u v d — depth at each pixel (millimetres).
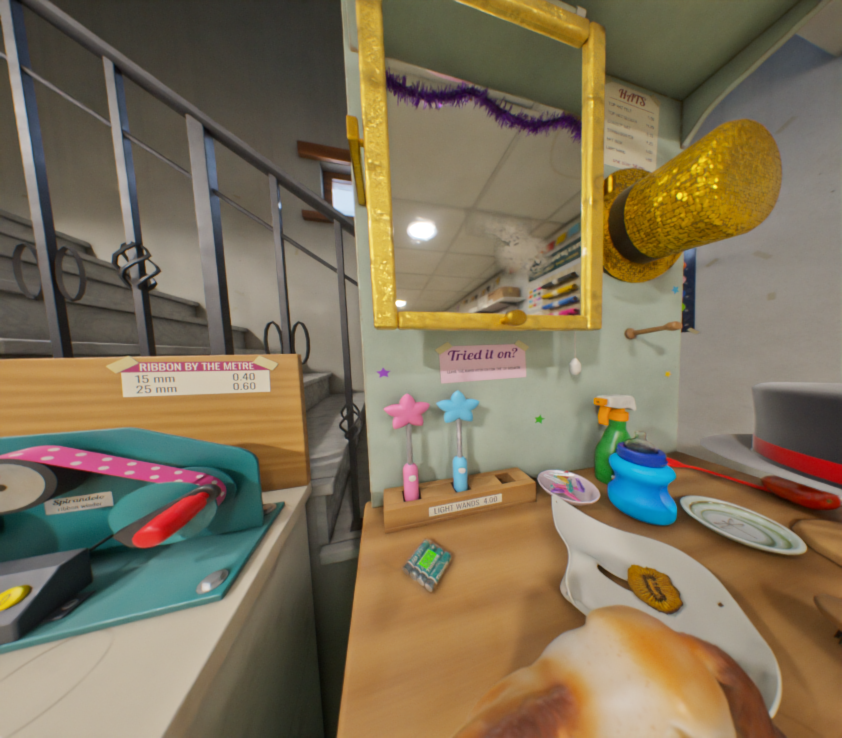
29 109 298
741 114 836
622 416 384
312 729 333
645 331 423
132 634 158
